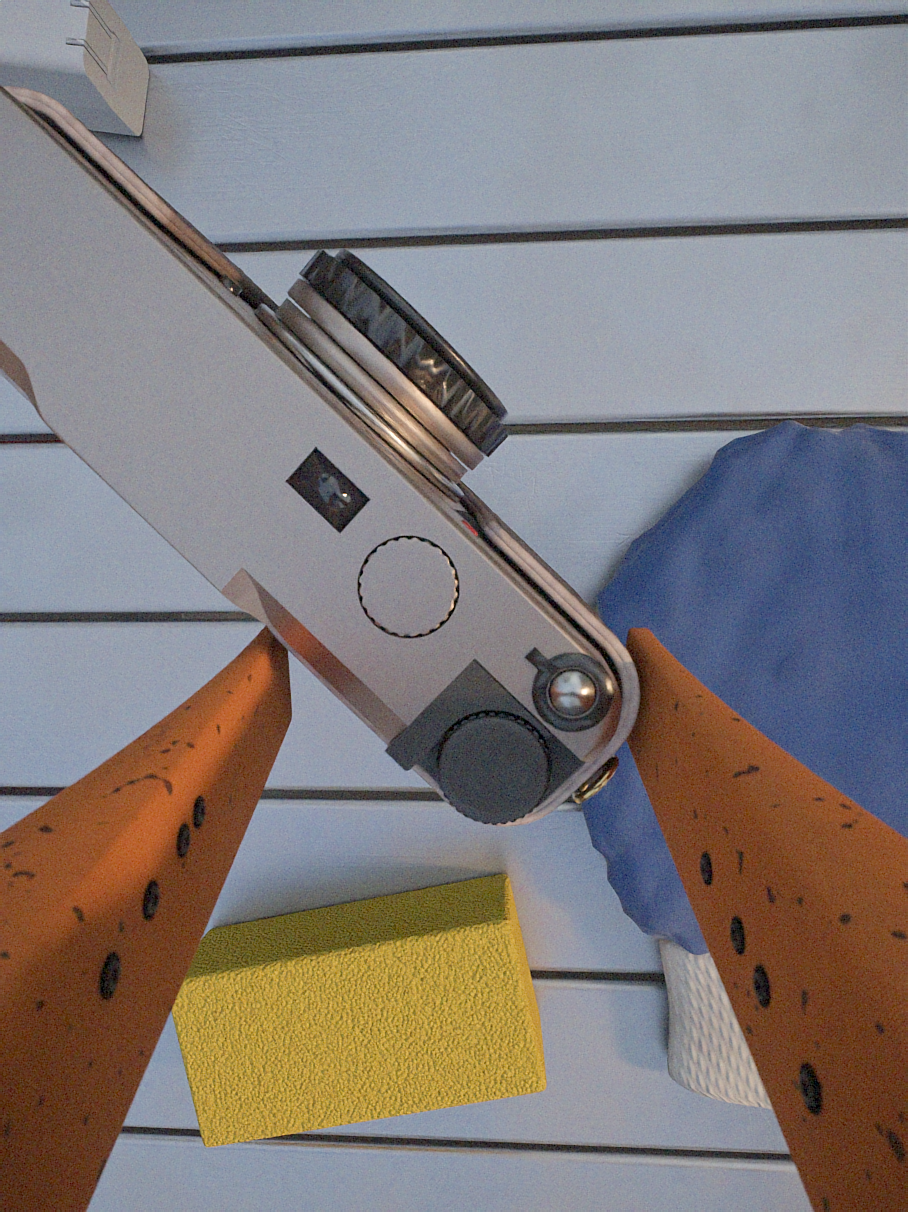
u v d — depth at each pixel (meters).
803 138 0.293
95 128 0.305
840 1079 0.057
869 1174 0.053
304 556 0.106
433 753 0.111
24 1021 0.052
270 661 0.119
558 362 0.303
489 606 0.104
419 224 0.304
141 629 0.321
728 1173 0.317
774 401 0.299
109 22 0.276
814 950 0.061
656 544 0.276
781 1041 0.067
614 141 0.297
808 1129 0.062
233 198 0.308
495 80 0.299
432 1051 0.276
